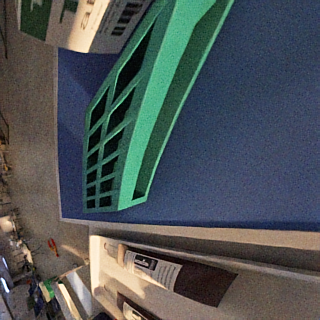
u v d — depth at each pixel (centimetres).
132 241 33.8
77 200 26.2
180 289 28.7
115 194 13.5
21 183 373.5
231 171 11.7
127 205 14.2
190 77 12.3
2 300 692.1
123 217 18.1
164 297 34.6
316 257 21.6
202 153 12.3
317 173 10.4
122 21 14.2
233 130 11.4
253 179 11.3
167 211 14.4
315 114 10.2
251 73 11.1
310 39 10.2
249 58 11.1
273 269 20.8
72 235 169.2
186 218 13.7
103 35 14.2
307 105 10.3
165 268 28.7
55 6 11.8
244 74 11.2
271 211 11.3
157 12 10.4
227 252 25.0
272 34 10.8
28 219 458.5
